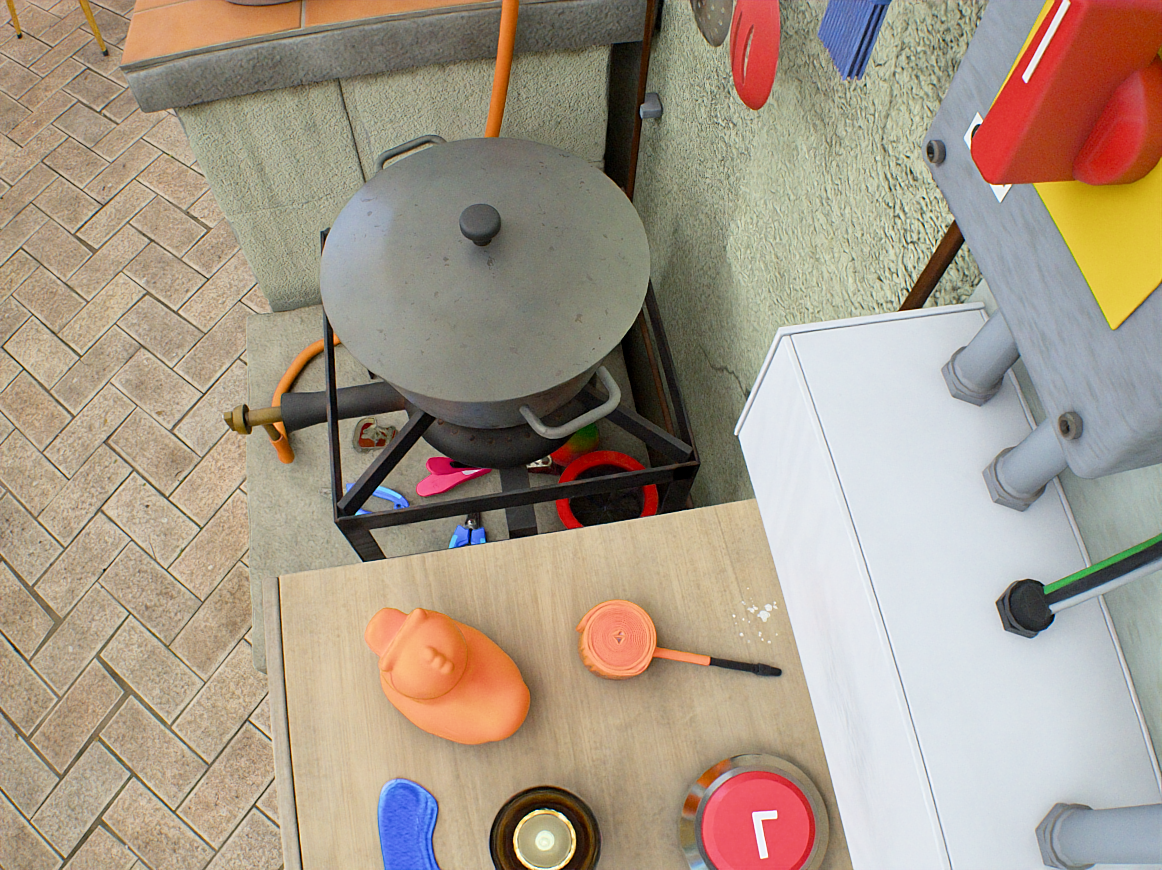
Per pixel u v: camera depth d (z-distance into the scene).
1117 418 0.177
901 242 0.453
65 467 1.486
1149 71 0.139
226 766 1.264
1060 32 0.132
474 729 0.459
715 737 0.494
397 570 0.537
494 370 0.644
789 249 0.624
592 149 1.035
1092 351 0.183
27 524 1.433
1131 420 0.173
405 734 0.491
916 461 0.318
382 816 0.465
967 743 0.270
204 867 1.195
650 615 0.527
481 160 0.733
